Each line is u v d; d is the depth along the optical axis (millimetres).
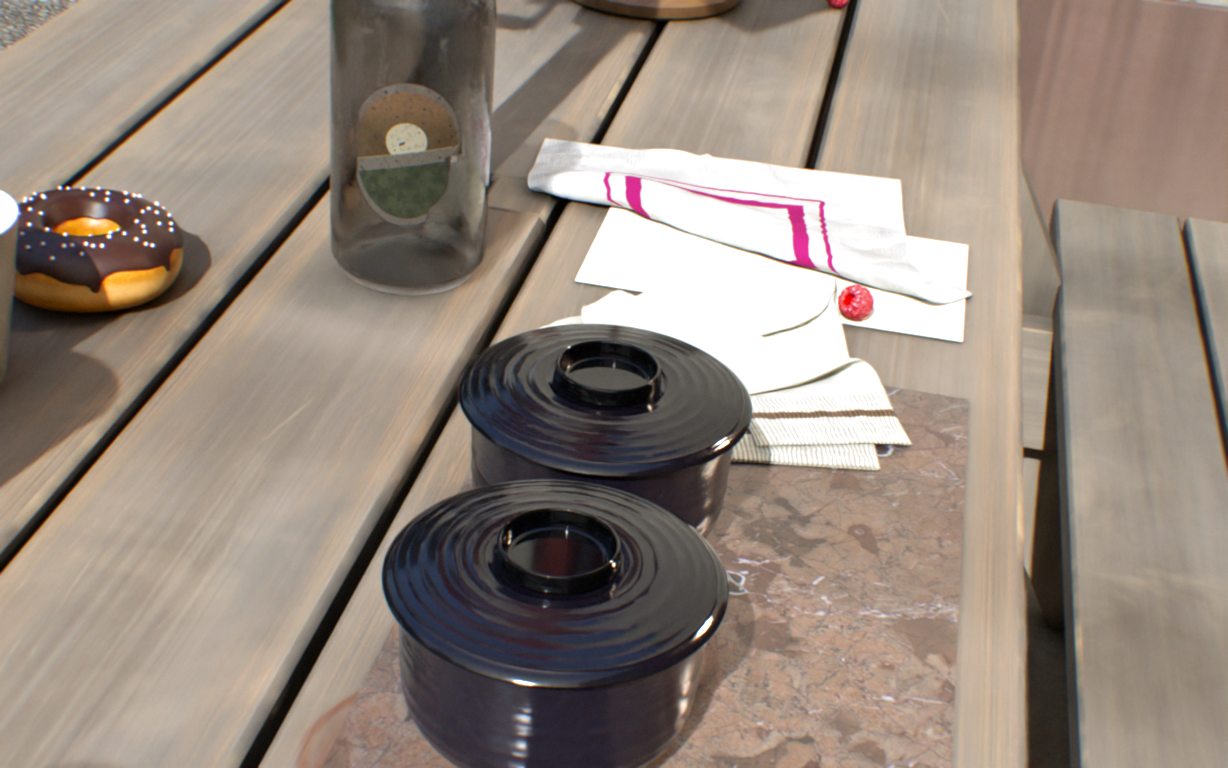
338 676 728
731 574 807
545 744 639
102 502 821
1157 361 1714
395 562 667
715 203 1108
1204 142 2406
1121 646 1319
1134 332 1763
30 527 813
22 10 3568
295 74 1306
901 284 1049
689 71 1377
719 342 970
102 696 706
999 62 1452
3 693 703
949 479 892
